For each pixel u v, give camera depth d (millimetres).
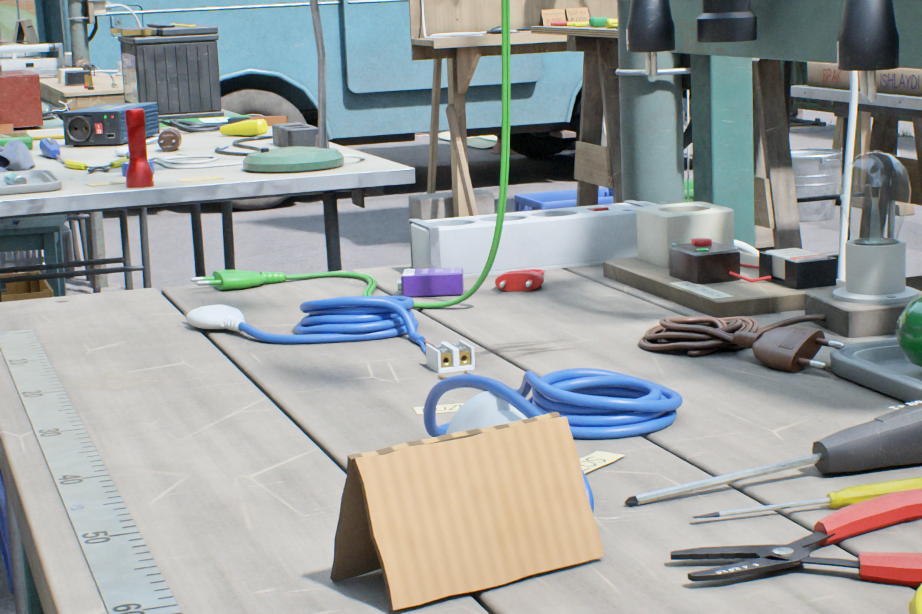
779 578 690
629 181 1705
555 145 9665
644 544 738
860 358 1010
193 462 894
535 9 6668
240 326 1199
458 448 698
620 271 1345
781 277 1244
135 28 3720
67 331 1249
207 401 1022
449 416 964
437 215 6770
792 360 1027
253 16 7803
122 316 1296
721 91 1499
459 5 6572
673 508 785
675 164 1697
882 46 1054
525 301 1287
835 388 989
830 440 819
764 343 1049
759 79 4034
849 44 1059
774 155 4035
